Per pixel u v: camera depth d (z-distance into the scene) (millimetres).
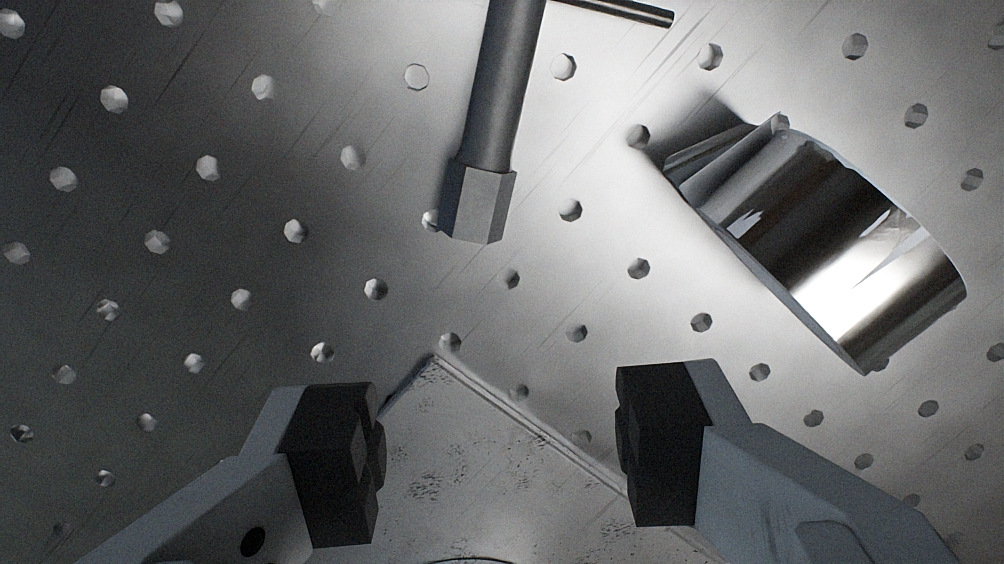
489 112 285
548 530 395
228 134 308
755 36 304
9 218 318
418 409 358
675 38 302
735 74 310
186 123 305
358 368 358
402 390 355
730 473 78
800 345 367
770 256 249
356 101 306
